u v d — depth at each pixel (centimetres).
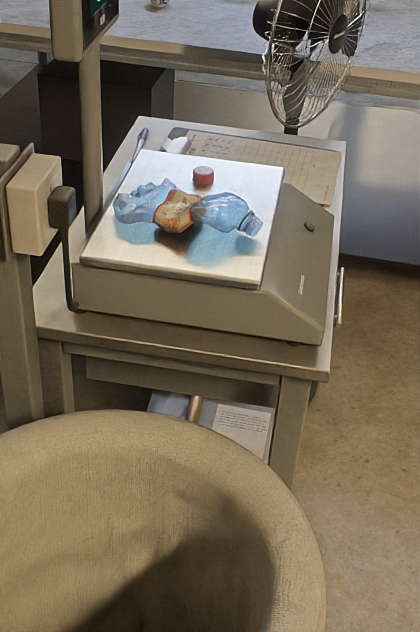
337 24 160.8
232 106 323.7
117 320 105.2
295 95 167.0
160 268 97.1
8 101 315.4
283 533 84.5
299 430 108.6
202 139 151.0
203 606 108.1
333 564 176.8
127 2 232.0
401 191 271.8
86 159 106.6
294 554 82.4
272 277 100.2
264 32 167.8
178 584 109.8
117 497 101.6
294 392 104.8
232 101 327.9
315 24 163.0
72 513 101.8
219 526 96.7
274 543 84.1
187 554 105.7
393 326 248.8
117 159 143.1
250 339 103.5
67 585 110.8
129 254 99.0
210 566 103.3
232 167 119.8
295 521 85.7
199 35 211.5
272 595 79.7
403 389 225.2
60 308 106.6
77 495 99.8
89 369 122.6
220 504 93.9
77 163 275.5
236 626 101.6
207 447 93.9
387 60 203.6
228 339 103.2
